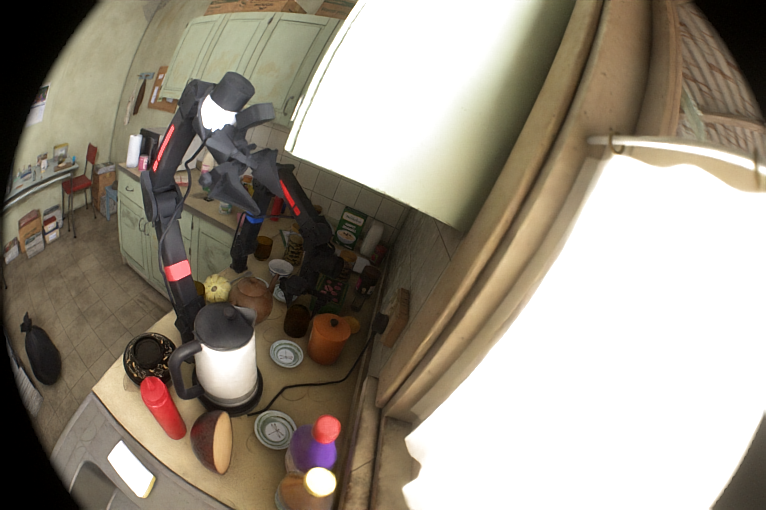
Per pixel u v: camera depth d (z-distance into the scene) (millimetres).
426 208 346
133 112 1099
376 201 1524
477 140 301
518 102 271
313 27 828
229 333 348
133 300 1087
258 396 451
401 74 270
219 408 376
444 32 236
